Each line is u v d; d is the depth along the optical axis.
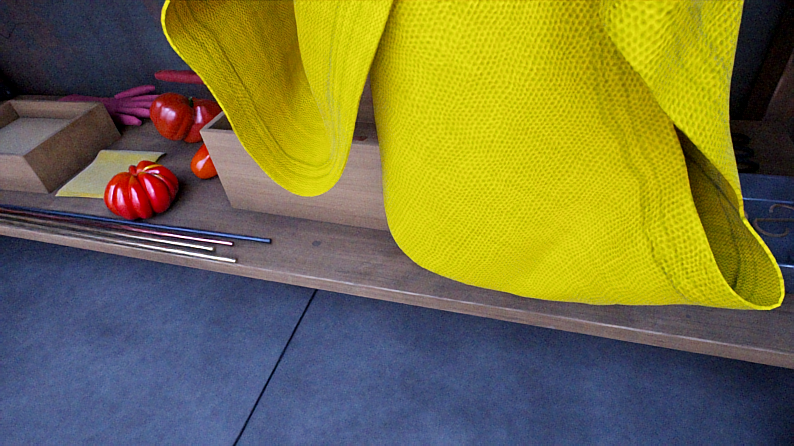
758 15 0.632
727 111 0.121
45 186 0.700
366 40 0.145
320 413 0.637
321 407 0.643
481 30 0.140
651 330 0.406
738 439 0.547
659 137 0.153
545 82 0.151
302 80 0.225
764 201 0.506
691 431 0.561
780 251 0.451
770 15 0.627
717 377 0.607
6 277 0.939
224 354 0.731
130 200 0.588
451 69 0.147
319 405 0.646
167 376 0.712
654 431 0.566
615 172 0.167
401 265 0.503
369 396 0.647
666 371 0.622
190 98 0.735
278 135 0.203
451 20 0.139
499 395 0.625
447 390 0.640
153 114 0.712
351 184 0.517
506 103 0.153
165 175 0.624
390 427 0.610
